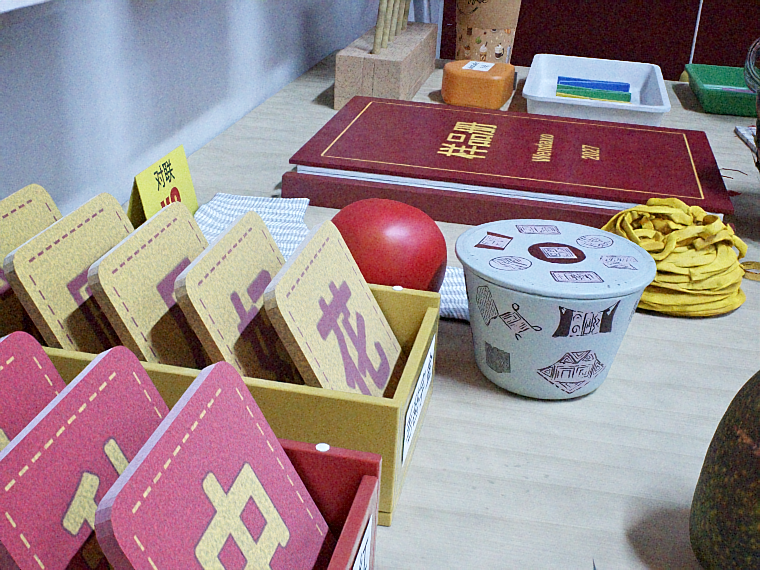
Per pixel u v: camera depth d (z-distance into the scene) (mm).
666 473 409
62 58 568
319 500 324
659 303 544
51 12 549
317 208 677
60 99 571
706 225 558
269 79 961
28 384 309
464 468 404
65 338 377
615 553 360
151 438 265
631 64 1061
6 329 392
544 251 462
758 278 601
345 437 355
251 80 908
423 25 1079
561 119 838
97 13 602
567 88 1013
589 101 884
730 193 759
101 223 425
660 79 988
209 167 746
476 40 1075
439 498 384
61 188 586
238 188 706
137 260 387
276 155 784
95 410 287
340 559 278
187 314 358
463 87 952
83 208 418
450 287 560
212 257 381
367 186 667
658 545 365
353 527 292
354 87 915
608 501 389
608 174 700
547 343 435
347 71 910
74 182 601
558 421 441
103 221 427
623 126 828
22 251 373
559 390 450
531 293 425
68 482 267
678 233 549
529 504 384
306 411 354
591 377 452
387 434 351
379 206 487
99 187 635
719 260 546
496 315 440
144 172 573
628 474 406
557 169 704
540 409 450
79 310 390
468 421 437
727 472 326
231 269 391
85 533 266
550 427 436
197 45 767
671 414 452
